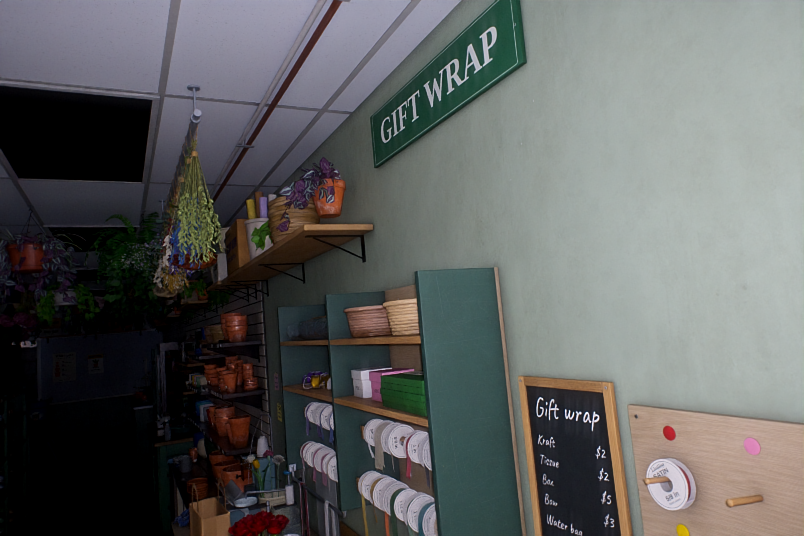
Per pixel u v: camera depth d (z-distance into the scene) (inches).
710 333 38.03
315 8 60.23
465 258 64.45
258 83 79.94
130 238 143.54
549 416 52.04
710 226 37.78
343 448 77.19
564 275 50.23
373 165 86.60
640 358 43.18
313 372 99.59
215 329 173.15
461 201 64.83
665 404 41.34
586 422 47.91
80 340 502.47
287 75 78.25
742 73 35.60
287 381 102.43
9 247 128.43
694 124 38.60
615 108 44.58
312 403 101.44
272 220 99.11
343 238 92.75
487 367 56.62
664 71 40.56
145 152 103.33
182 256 86.27
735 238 36.30
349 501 76.59
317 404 100.17
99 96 78.99
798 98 32.77
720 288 37.30
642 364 43.04
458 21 64.24
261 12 62.53
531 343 54.56
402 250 78.67
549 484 52.35
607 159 45.45
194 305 230.17
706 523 38.00
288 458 100.71
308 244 95.85
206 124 93.41
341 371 78.51
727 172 36.63
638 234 42.98
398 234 79.64
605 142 45.58
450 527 52.50
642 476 42.52
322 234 87.09
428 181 71.52
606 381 46.28
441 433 53.38
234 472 149.40
